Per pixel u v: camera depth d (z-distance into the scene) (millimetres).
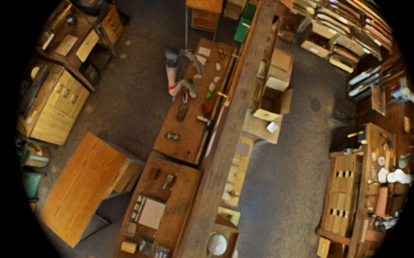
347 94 3598
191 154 1936
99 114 2721
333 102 3513
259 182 2866
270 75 2354
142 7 3356
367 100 3339
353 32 3013
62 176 1572
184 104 2064
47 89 1915
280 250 2646
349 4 2804
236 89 1012
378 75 3053
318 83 3566
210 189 856
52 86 1935
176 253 1016
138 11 3317
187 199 1152
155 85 2990
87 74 2540
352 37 3004
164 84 3020
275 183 2903
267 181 2890
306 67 3617
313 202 2925
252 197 2789
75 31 2095
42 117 1912
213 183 865
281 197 2861
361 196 2182
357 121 3461
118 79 2912
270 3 1242
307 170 3051
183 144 1949
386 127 2721
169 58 1754
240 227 2648
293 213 2826
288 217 2797
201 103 2101
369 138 2392
